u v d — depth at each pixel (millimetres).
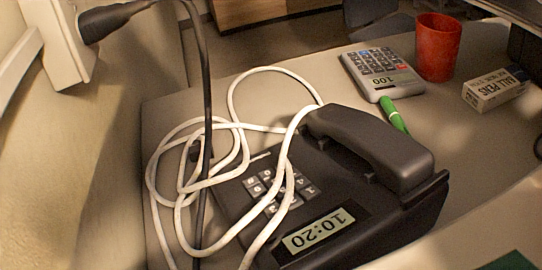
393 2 1721
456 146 410
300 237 278
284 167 365
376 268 154
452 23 490
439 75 502
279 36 2707
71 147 255
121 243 302
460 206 342
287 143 381
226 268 336
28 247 147
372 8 1644
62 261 181
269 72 597
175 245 363
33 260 148
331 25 2752
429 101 484
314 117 398
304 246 268
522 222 150
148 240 371
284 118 500
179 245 363
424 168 278
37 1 192
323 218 291
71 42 222
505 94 443
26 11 193
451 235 158
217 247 308
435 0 2990
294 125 393
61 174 222
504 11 336
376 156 298
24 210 157
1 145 148
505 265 107
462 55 571
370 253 274
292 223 298
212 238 365
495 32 634
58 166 221
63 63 231
